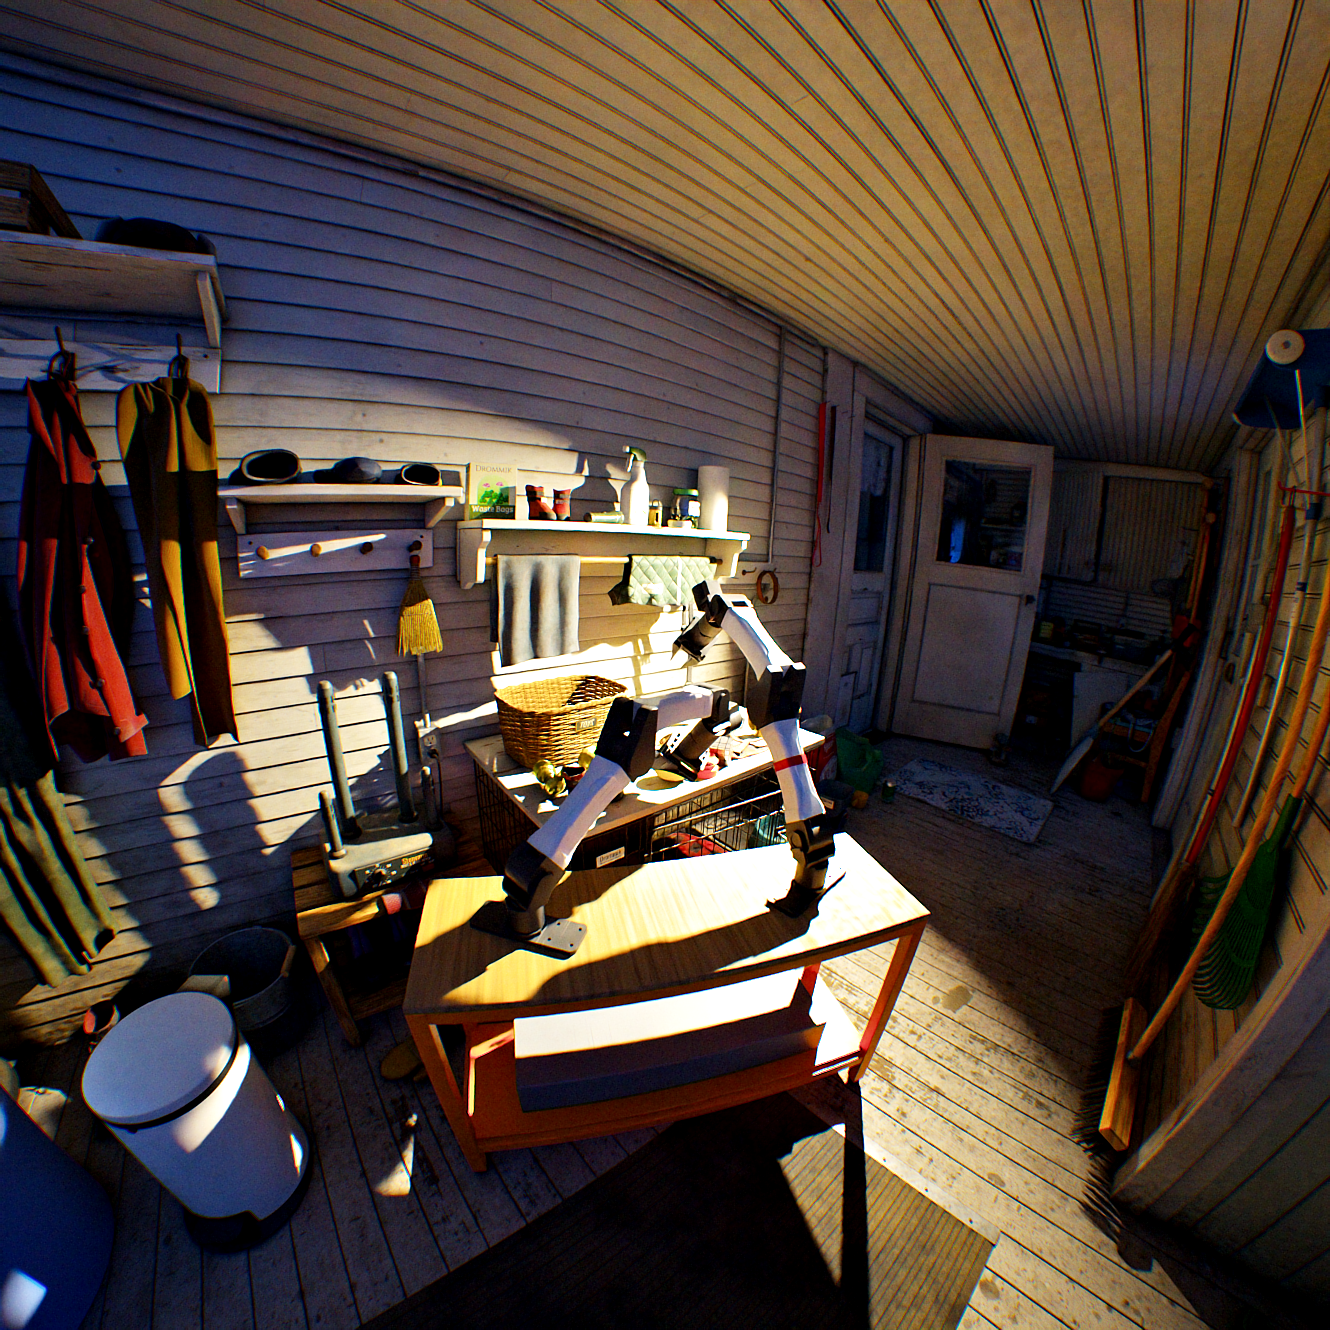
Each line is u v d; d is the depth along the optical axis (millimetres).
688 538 1780
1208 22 314
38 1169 348
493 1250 588
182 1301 372
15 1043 602
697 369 1646
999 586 2886
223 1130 493
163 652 743
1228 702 1270
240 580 911
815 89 648
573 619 1424
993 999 1209
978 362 1902
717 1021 951
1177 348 1221
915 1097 936
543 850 754
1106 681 3049
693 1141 854
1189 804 1822
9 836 574
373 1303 461
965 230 1010
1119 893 1615
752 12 495
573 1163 784
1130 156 590
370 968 1047
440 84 629
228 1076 529
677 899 887
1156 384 1545
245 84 521
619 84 669
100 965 755
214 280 583
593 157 904
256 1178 525
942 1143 811
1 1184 288
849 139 774
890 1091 961
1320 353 544
